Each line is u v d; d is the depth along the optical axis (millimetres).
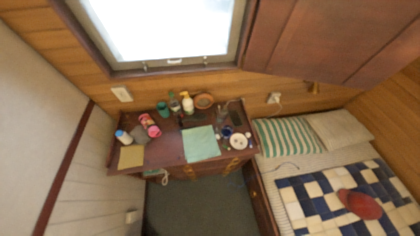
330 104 1338
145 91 789
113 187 869
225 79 811
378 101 1116
